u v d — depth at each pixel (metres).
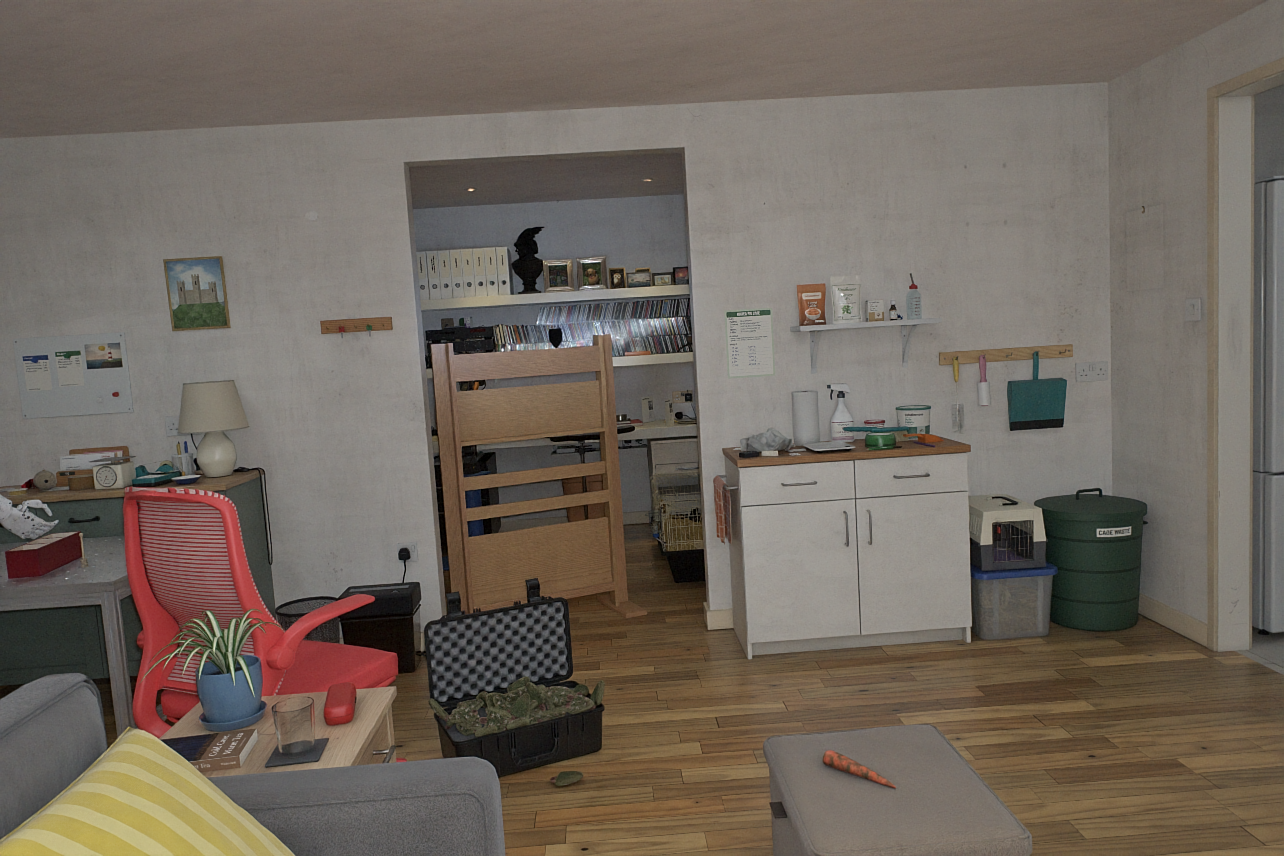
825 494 3.673
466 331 6.134
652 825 2.515
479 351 6.470
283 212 3.892
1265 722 2.904
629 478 6.606
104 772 1.289
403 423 4.001
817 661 3.676
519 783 2.804
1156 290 3.755
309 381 3.965
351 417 3.988
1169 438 3.733
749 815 2.536
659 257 6.466
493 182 5.519
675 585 4.928
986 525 3.754
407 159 3.895
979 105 3.987
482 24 2.818
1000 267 4.059
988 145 4.005
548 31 2.917
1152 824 2.370
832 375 4.070
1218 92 3.292
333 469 4.006
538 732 2.880
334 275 3.927
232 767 1.765
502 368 4.215
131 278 3.888
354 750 1.813
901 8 2.905
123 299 3.895
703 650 3.886
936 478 3.688
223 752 1.784
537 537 4.377
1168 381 3.715
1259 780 2.555
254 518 3.874
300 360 3.954
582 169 5.279
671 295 6.224
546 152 3.919
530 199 6.246
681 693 3.432
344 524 4.031
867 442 3.766
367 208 3.907
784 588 3.702
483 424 4.231
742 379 4.052
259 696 1.998
